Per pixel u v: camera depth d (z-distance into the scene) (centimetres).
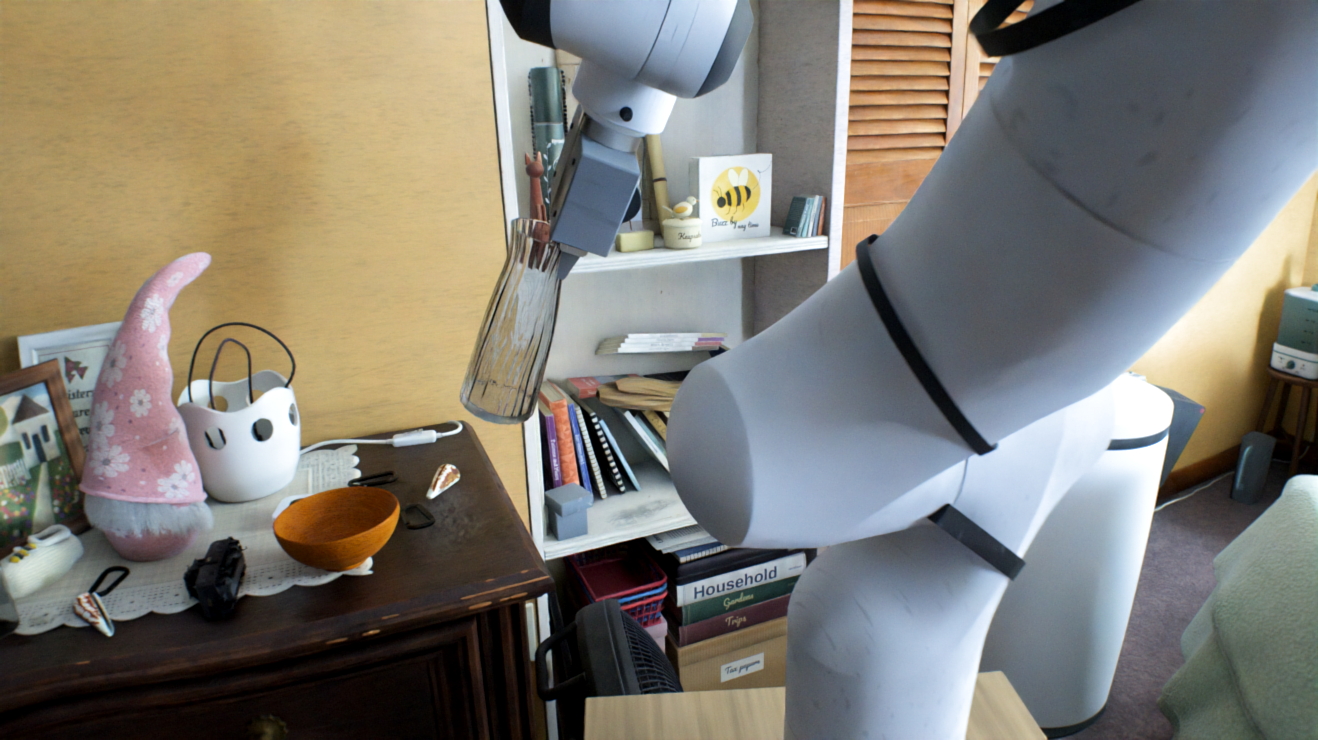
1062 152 23.2
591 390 145.6
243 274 102.2
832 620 42.6
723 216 134.8
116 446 74.2
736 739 64.2
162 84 92.3
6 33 83.4
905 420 31.7
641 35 52.7
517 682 82.2
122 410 75.2
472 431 113.7
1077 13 20.8
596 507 145.3
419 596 73.0
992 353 28.5
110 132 91.2
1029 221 25.0
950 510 37.8
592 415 142.4
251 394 97.6
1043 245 25.0
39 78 85.8
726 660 156.0
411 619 71.8
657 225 143.6
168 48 91.4
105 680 61.7
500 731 83.3
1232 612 102.9
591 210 66.8
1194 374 236.6
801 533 36.2
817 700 43.3
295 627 68.8
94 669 61.7
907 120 173.1
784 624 159.1
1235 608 102.7
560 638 108.0
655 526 138.7
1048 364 28.0
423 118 105.9
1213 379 242.5
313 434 111.2
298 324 106.6
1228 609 103.8
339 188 104.1
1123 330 26.1
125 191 93.8
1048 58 23.0
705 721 66.3
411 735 79.6
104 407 75.0
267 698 71.8
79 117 89.0
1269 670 94.2
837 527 36.2
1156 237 22.8
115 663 62.6
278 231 102.6
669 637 153.9
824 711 43.0
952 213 27.8
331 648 70.4
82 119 89.2
